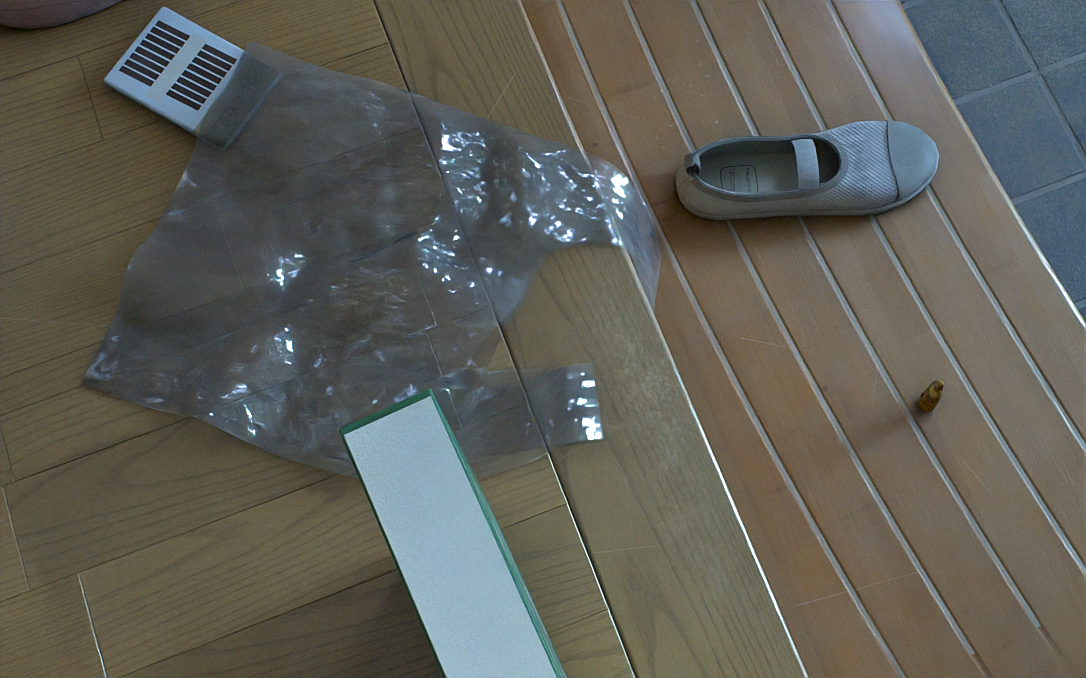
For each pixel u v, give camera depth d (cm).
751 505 102.3
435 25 99.4
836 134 108.0
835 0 115.8
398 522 60.2
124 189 95.4
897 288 107.7
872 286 107.8
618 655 85.5
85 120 97.0
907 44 114.5
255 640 85.8
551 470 89.2
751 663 85.3
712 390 105.1
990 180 110.6
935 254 108.6
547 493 88.7
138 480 88.9
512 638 58.6
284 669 85.2
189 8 99.8
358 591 86.7
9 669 85.2
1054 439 103.9
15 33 99.2
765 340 106.4
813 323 106.8
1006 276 108.0
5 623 86.1
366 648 85.6
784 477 103.0
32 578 87.0
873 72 113.6
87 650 85.6
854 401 104.8
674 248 108.8
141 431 90.0
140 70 97.1
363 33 99.2
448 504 60.4
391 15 99.7
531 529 88.0
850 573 100.8
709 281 107.9
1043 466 103.3
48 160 96.0
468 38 99.1
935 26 130.1
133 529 88.0
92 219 94.7
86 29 99.3
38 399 90.6
